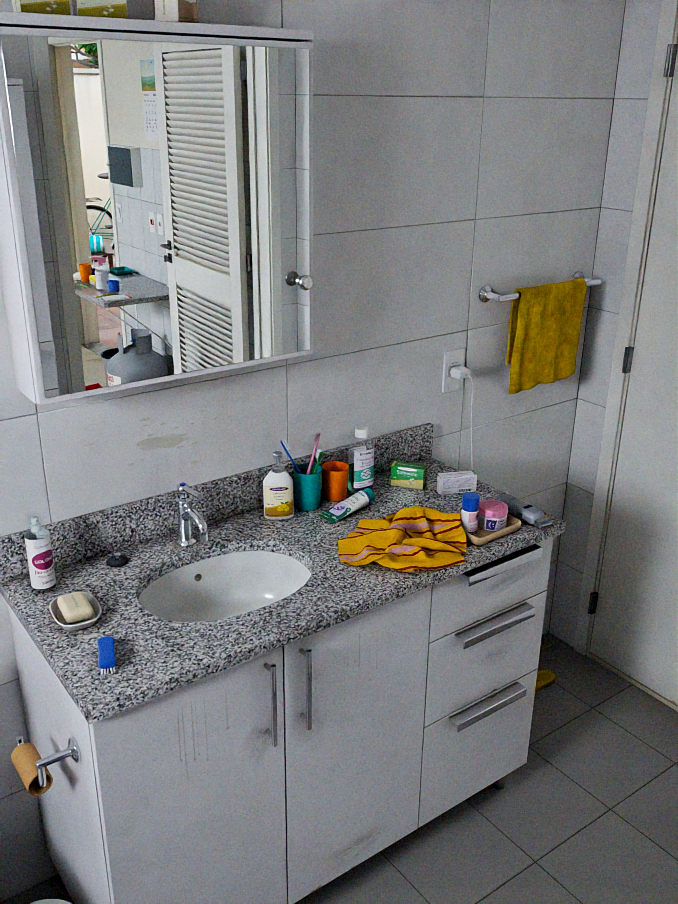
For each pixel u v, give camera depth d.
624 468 2.717
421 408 2.394
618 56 2.418
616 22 2.371
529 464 2.765
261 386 2.051
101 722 1.483
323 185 1.977
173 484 1.991
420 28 1.999
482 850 2.236
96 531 1.887
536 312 2.426
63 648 1.591
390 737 1.982
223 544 1.971
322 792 1.899
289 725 1.767
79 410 1.797
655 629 2.756
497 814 2.348
